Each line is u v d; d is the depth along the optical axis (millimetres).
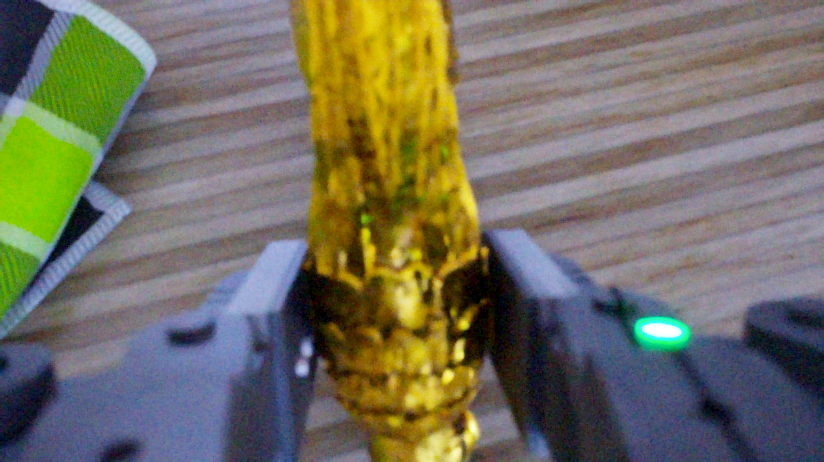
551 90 160
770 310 65
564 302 70
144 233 142
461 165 82
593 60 165
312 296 90
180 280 137
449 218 79
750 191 147
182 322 64
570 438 68
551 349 71
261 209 145
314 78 75
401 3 68
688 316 133
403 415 94
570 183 148
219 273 138
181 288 136
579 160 151
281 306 75
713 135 154
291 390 79
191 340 63
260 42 168
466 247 84
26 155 128
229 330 66
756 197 146
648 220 143
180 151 152
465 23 171
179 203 146
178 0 175
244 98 159
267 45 167
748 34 169
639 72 163
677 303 134
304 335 93
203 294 135
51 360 61
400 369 87
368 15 68
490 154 152
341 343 87
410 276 78
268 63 164
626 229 142
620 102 159
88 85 134
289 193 147
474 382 100
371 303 80
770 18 171
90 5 137
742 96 159
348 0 68
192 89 161
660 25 170
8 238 125
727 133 154
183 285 136
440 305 83
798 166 150
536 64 164
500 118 156
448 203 78
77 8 136
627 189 147
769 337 61
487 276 93
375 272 77
